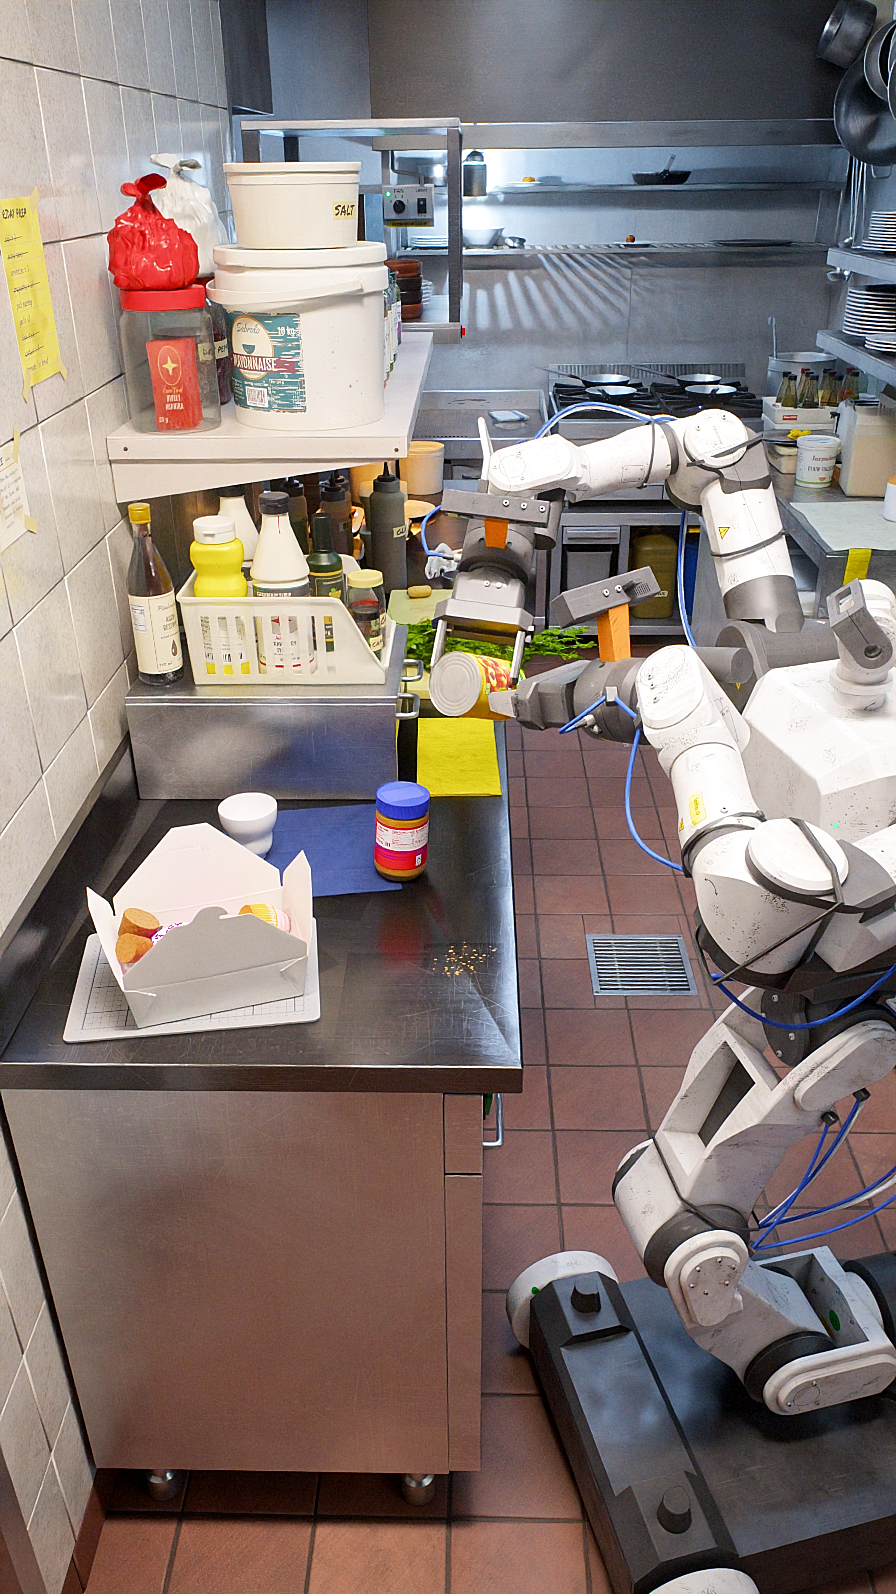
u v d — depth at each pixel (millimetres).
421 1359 1572
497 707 1312
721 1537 1566
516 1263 2200
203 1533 1772
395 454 1779
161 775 1868
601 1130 2505
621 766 4010
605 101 3778
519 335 5051
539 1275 1951
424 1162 1397
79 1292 1524
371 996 1435
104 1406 1637
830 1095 1385
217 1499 1818
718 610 3921
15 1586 1452
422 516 3345
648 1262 1492
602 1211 2308
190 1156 1402
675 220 4824
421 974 1473
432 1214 1439
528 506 1333
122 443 1781
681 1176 1478
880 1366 1664
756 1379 1663
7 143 1408
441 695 1384
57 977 1476
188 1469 1704
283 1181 1418
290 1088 1341
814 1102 1384
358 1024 1388
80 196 1668
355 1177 1412
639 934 3137
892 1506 1627
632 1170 1561
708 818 976
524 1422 1922
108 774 1750
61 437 1593
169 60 2150
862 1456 1691
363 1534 1768
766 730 1267
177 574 2215
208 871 1487
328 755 1844
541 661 4867
